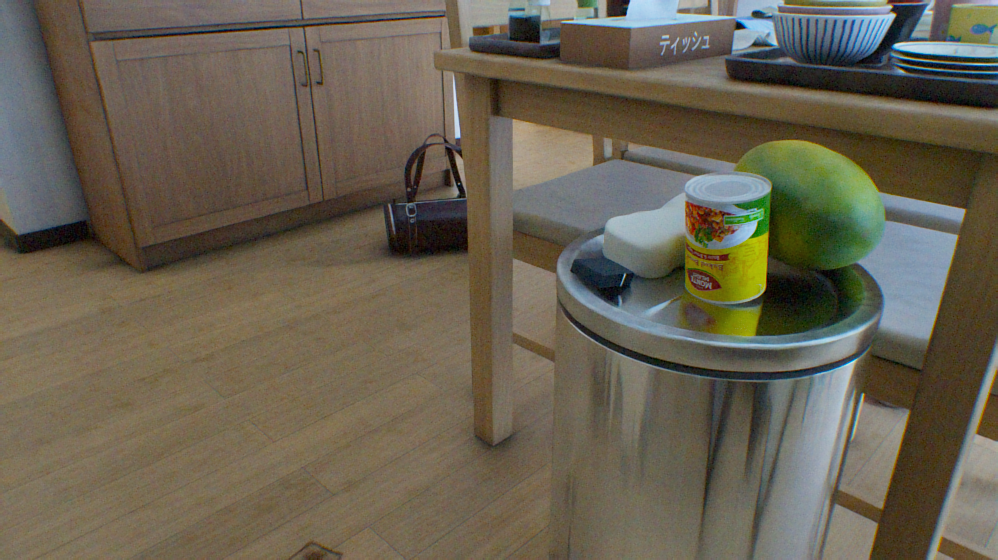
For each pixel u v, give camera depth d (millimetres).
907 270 1030
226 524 1196
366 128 2579
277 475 1310
